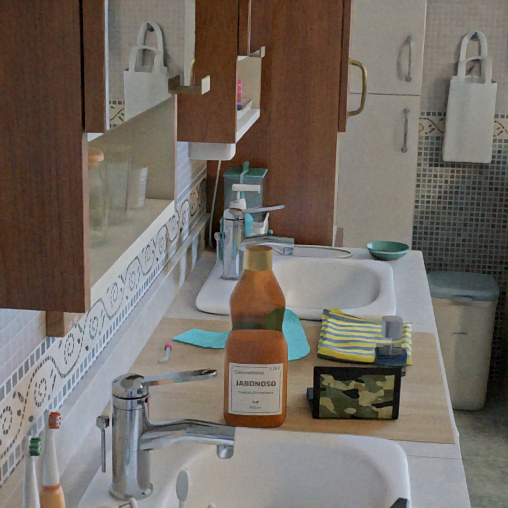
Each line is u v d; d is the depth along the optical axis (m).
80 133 0.860
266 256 1.395
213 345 1.774
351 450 1.356
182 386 1.600
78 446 1.375
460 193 3.805
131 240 1.090
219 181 2.504
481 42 3.648
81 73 0.850
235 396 1.437
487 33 3.650
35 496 0.871
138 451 1.198
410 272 2.280
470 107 3.606
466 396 3.656
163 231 1.990
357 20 3.289
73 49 0.842
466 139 3.662
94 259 1.011
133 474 1.202
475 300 3.548
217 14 1.835
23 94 0.857
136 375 1.196
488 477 3.177
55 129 0.861
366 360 1.707
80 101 0.853
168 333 1.841
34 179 0.875
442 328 3.602
